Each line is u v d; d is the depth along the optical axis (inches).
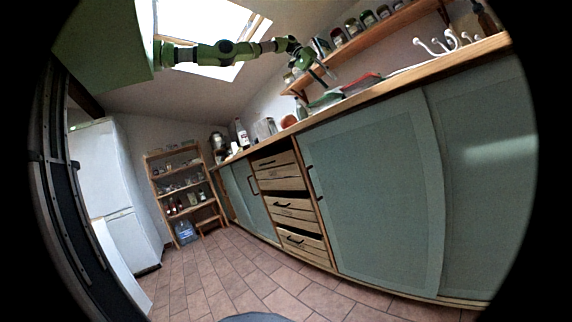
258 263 42.41
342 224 22.57
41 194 2.80
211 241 66.87
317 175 24.08
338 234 23.75
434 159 11.26
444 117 10.23
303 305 23.45
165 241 67.91
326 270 28.65
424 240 12.91
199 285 35.40
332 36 30.88
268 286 31.53
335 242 24.79
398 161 14.24
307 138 23.60
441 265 11.13
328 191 23.17
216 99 68.29
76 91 30.34
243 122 83.15
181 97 62.35
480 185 8.32
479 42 4.91
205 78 52.45
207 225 84.32
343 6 26.99
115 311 4.23
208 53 17.84
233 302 27.70
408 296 14.51
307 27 34.21
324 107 38.95
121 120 63.94
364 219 19.23
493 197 7.24
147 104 62.28
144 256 42.98
